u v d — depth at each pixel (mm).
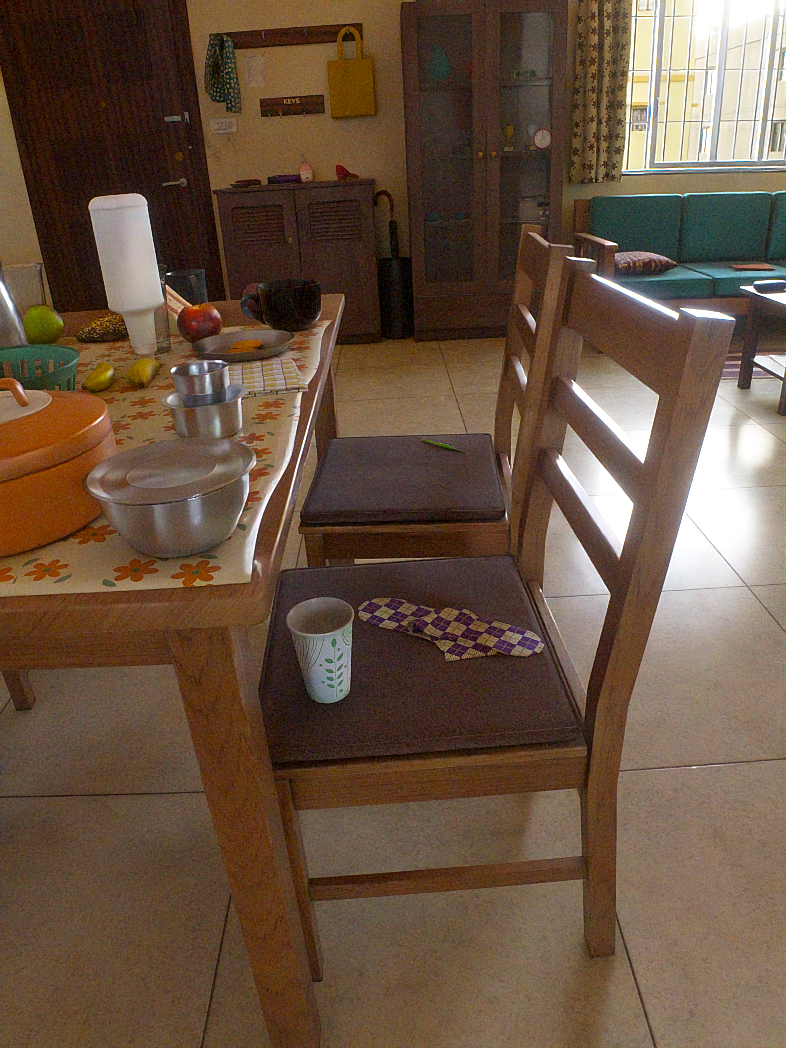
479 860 1177
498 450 1688
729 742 1377
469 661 930
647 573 721
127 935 1082
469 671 913
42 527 602
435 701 868
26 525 591
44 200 4393
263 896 743
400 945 1051
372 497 1404
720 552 2023
